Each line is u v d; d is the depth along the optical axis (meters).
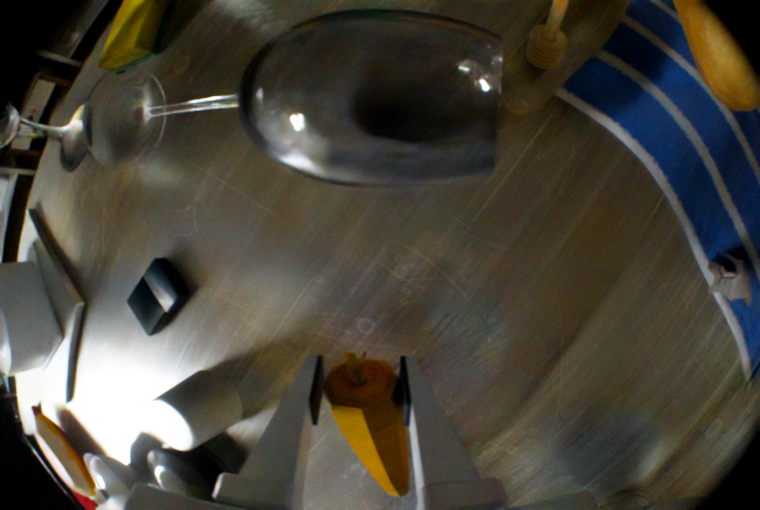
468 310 0.201
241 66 0.222
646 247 0.177
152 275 0.233
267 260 0.225
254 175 0.223
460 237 0.200
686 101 0.161
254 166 0.223
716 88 0.133
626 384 0.183
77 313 0.268
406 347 0.210
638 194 0.176
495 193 0.194
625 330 0.182
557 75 0.181
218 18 0.226
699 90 0.157
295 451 0.101
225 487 0.080
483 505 0.079
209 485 0.218
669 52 0.159
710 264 0.162
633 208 0.178
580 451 0.190
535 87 0.185
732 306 0.161
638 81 0.167
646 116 0.169
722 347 0.165
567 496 0.071
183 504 0.064
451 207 0.200
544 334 0.193
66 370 0.282
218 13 0.226
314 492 0.232
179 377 0.250
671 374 0.175
